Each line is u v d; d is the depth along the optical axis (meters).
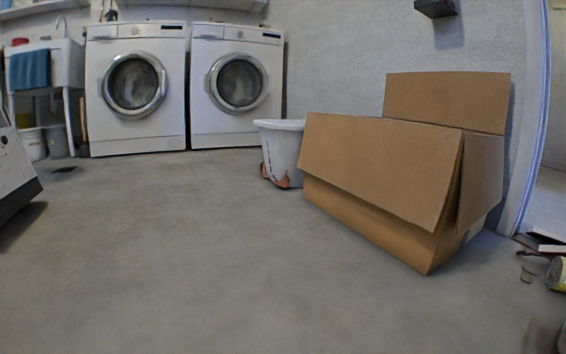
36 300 0.251
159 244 0.498
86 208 0.626
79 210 0.605
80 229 0.503
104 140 1.306
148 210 0.664
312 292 0.386
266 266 0.456
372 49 0.979
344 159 0.587
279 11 1.795
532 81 0.408
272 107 1.762
